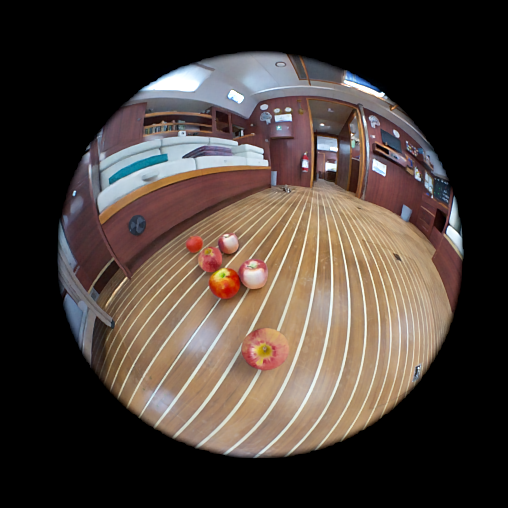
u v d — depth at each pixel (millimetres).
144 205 337
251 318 242
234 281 261
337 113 781
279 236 502
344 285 283
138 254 382
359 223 613
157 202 397
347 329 188
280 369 151
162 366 120
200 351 176
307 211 750
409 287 193
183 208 553
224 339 203
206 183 640
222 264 386
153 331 187
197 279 337
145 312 226
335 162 4781
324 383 107
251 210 800
